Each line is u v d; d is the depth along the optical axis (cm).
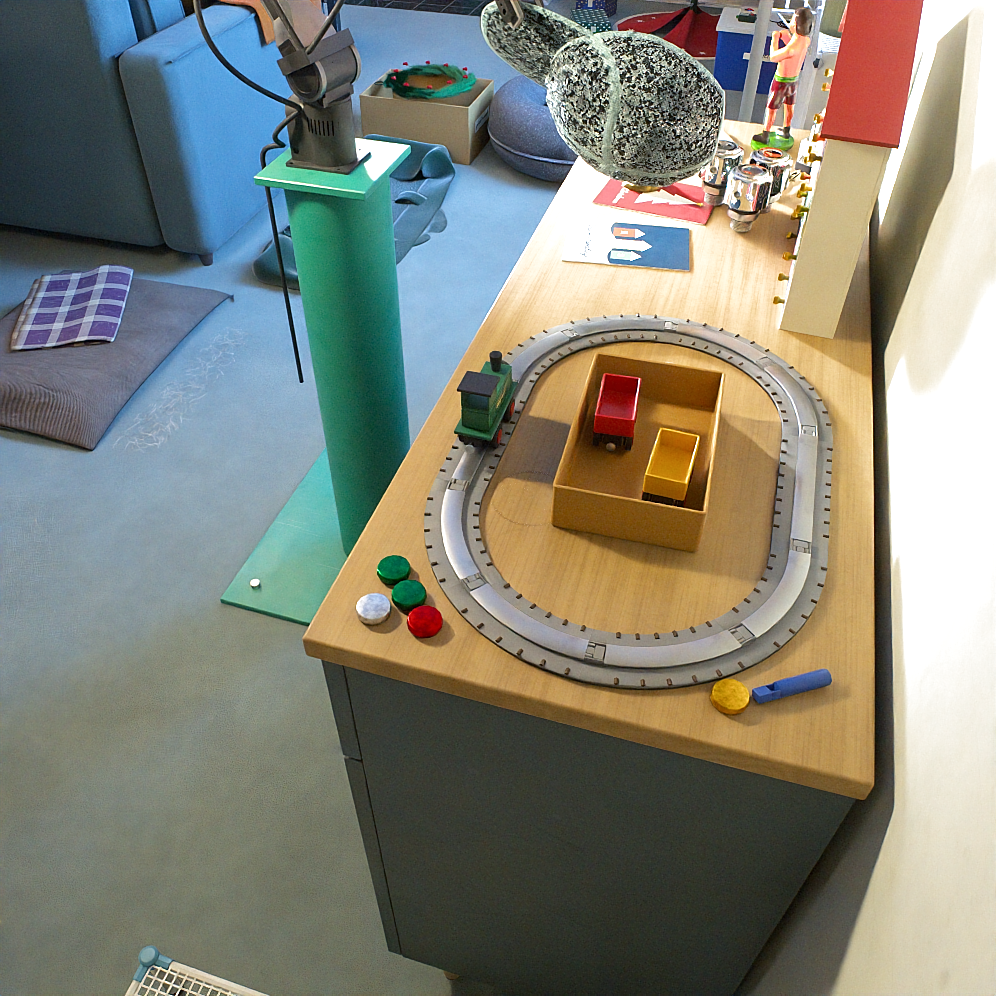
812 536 70.4
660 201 113.9
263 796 137.6
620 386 79.3
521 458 77.6
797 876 67.5
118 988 117.0
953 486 57.9
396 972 119.2
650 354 89.2
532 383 84.7
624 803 67.4
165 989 115.0
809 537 69.8
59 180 242.6
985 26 74.7
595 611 65.4
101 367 206.7
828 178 81.0
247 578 168.2
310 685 152.5
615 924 83.5
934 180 83.8
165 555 173.9
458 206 283.8
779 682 59.7
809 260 86.9
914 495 67.4
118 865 129.2
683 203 113.5
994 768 41.5
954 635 51.4
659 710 59.3
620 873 75.8
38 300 225.6
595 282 99.3
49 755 142.0
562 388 85.0
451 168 294.9
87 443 195.9
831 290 88.2
